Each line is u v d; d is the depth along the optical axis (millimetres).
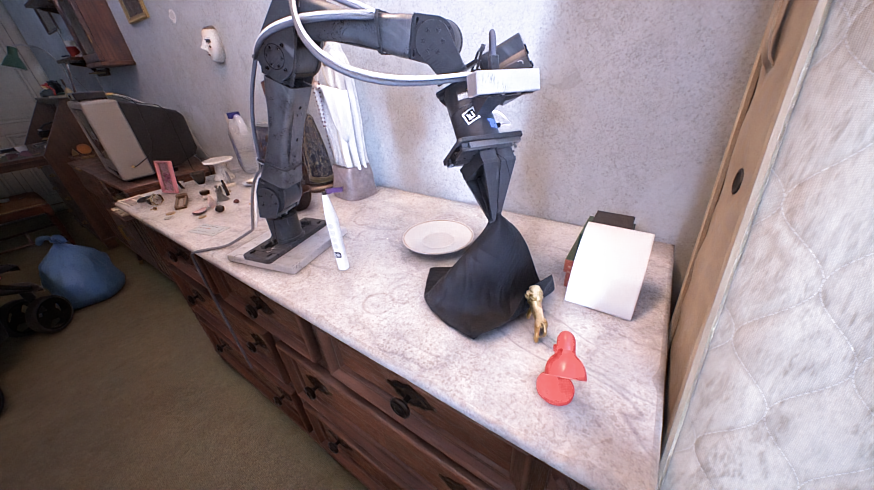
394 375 487
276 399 1052
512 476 449
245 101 1325
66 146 2238
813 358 288
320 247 688
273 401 1176
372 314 514
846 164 259
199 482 1043
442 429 522
